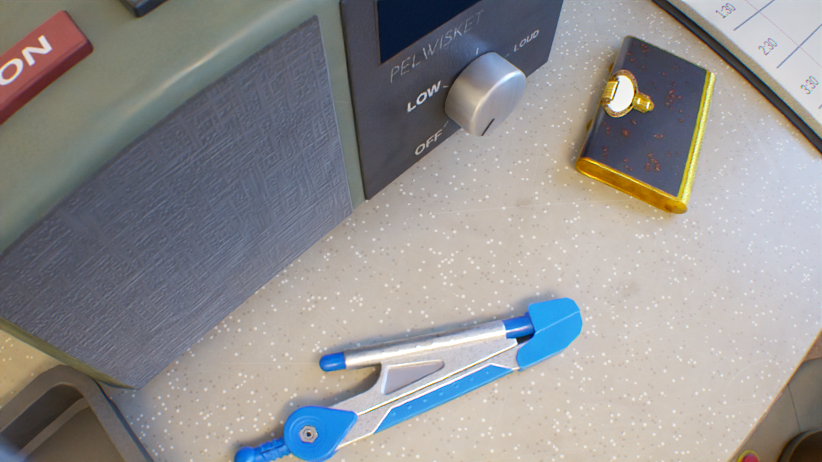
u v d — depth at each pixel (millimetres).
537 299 248
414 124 232
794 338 237
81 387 203
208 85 138
